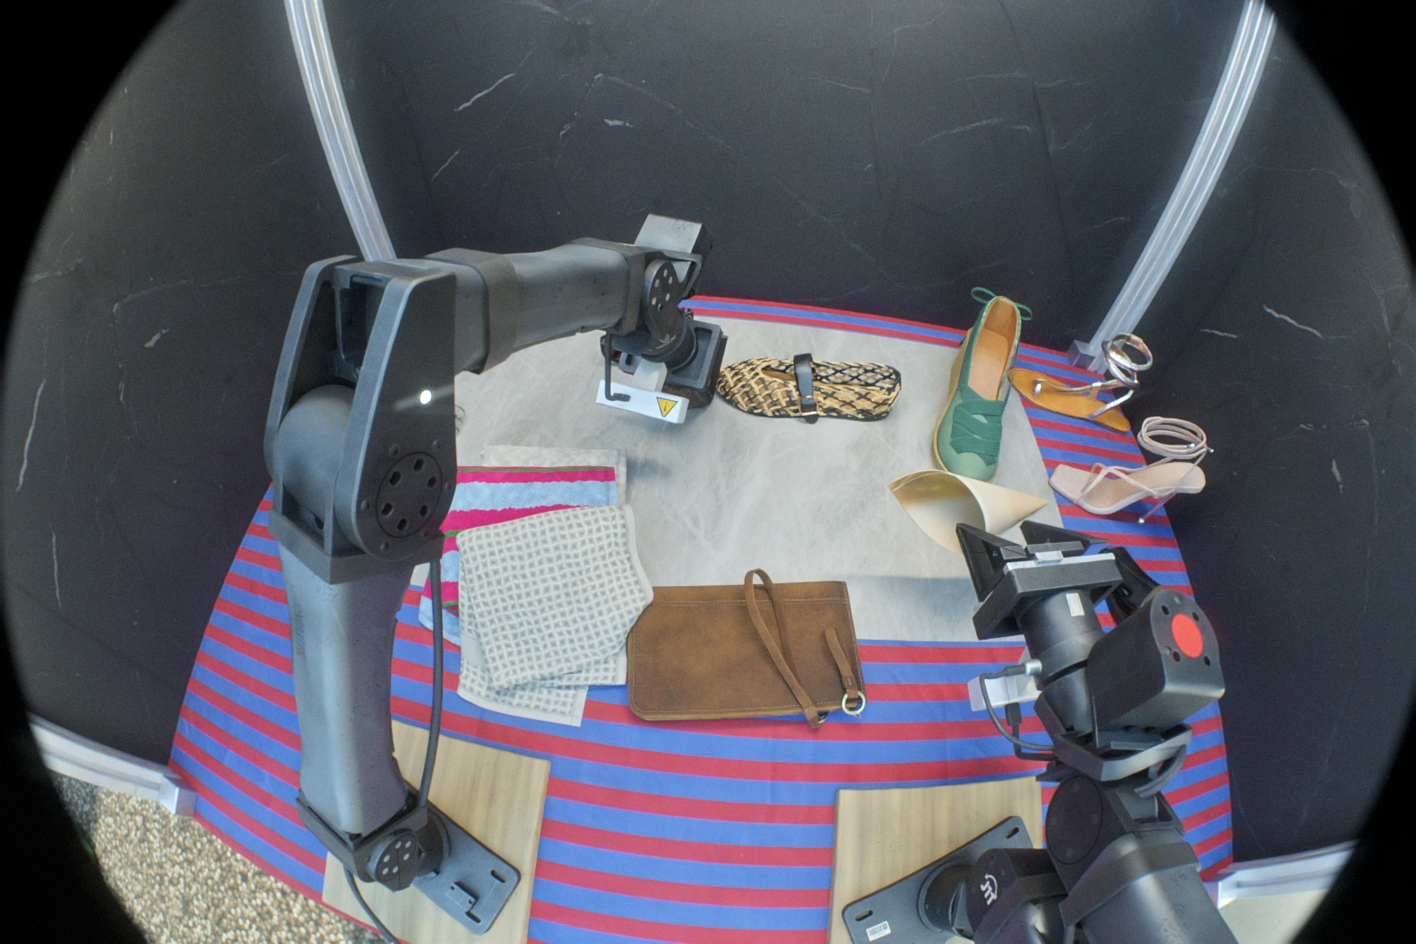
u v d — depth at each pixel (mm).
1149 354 562
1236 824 303
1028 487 590
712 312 756
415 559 213
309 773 205
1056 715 254
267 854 286
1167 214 494
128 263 242
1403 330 150
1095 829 180
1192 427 442
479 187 621
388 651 221
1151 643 186
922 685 447
